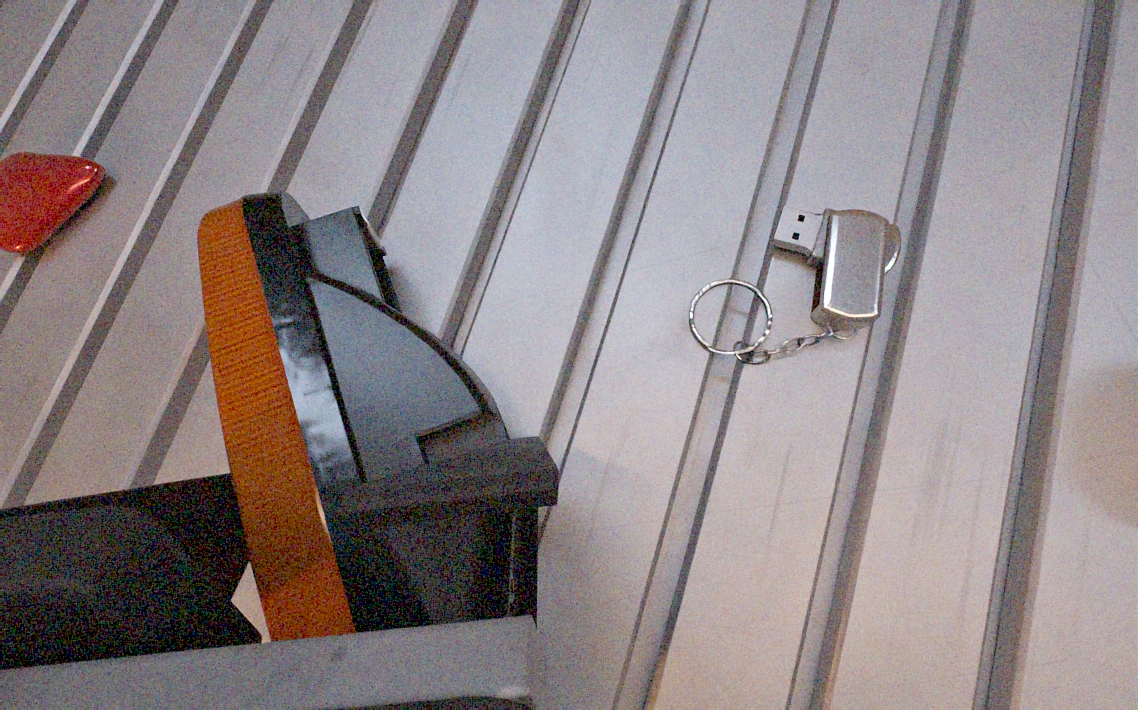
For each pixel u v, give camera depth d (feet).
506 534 0.283
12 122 0.778
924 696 0.478
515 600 0.338
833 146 0.606
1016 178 0.573
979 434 0.521
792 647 0.499
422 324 0.617
